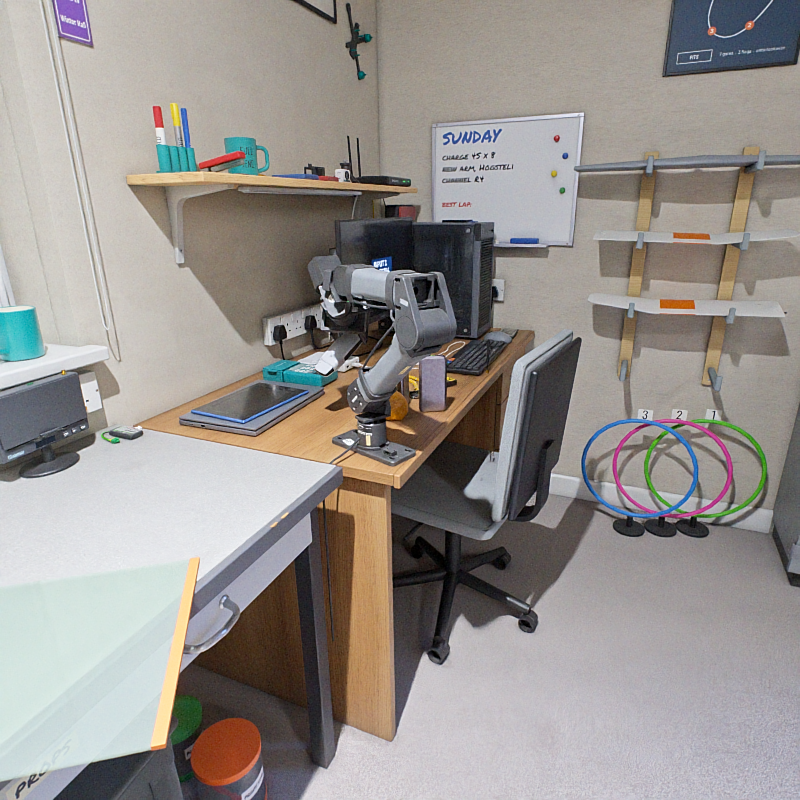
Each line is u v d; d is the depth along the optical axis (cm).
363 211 222.5
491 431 200.6
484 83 205.2
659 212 195.6
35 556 77.5
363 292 101.2
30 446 99.6
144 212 126.1
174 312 137.9
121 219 120.8
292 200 177.5
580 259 211.0
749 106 176.4
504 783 122.0
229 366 159.3
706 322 200.5
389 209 206.9
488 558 186.1
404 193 217.7
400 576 176.1
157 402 136.4
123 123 118.4
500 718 137.6
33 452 109.0
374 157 225.5
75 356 109.5
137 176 119.0
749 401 203.0
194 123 136.4
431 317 89.8
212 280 148.7
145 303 129.4
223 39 141.8
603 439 229.4
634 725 135.3
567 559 199.3
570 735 132.9
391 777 123.6
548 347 135.0
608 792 119.9
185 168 123.9
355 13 198.7
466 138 212.8
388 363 99.3
